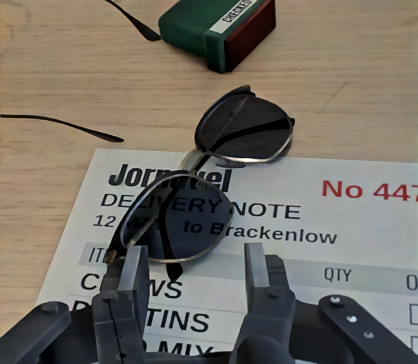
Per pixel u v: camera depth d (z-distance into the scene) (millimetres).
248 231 340
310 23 456
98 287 329
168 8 494
